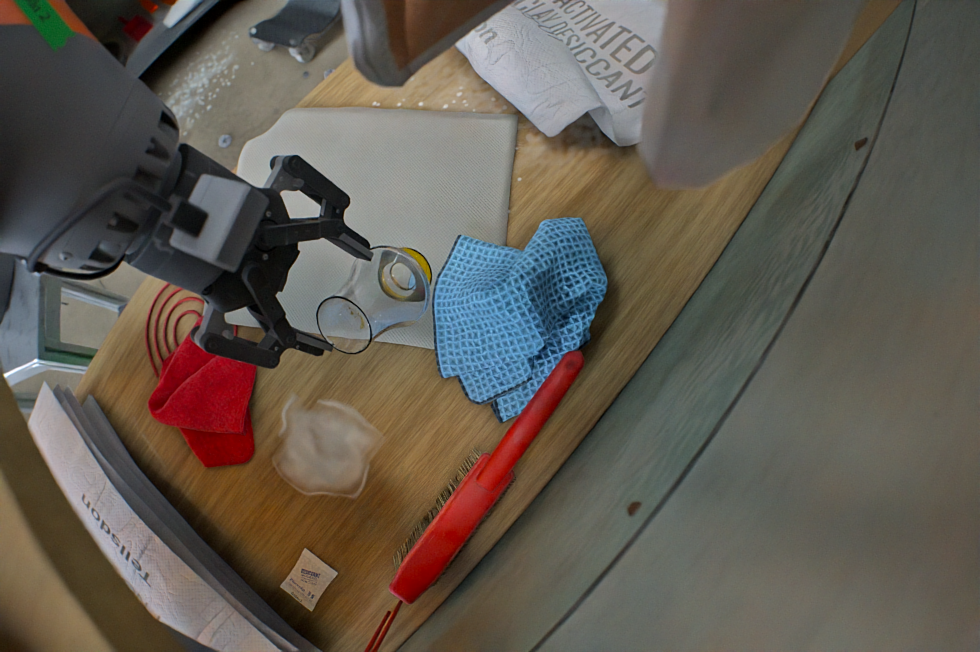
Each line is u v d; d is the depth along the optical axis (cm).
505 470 36.7
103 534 34.7
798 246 24.6
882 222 15.5
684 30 5.5
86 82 11.1
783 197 36.2
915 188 13.8
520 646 19.4
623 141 46.2
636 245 46.4
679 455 20.9
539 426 36.9
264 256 25.0
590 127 48.5
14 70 7.7
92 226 13.8
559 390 37.0
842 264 17.3
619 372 44.6
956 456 6.3
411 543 41.7
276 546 42.4
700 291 43.7
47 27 8.4
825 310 16.4
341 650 40.8
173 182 17.5
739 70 5.6
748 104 6.4
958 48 13.2
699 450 19.3
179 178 17.6
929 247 11.1
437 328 44.6
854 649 5.8
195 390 42.1
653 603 13.4
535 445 43.7
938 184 12.0
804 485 11.0
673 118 7.1
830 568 8.0
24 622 5.9
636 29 42.3
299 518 42.8
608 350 44.9
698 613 11.0
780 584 9.1
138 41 124.7
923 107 15.9
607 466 30.3
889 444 8.7
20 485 6.9
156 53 122.8
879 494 8.0
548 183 47.5
